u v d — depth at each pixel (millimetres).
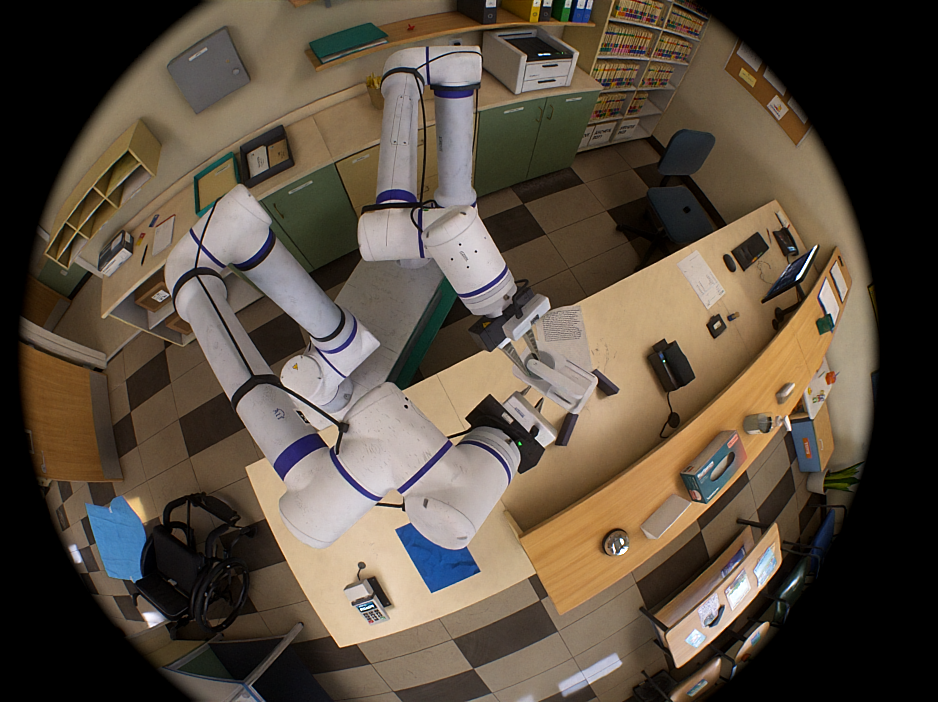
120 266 1264
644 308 1317
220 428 1943
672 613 1449
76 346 1673
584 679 1480
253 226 580
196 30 598
